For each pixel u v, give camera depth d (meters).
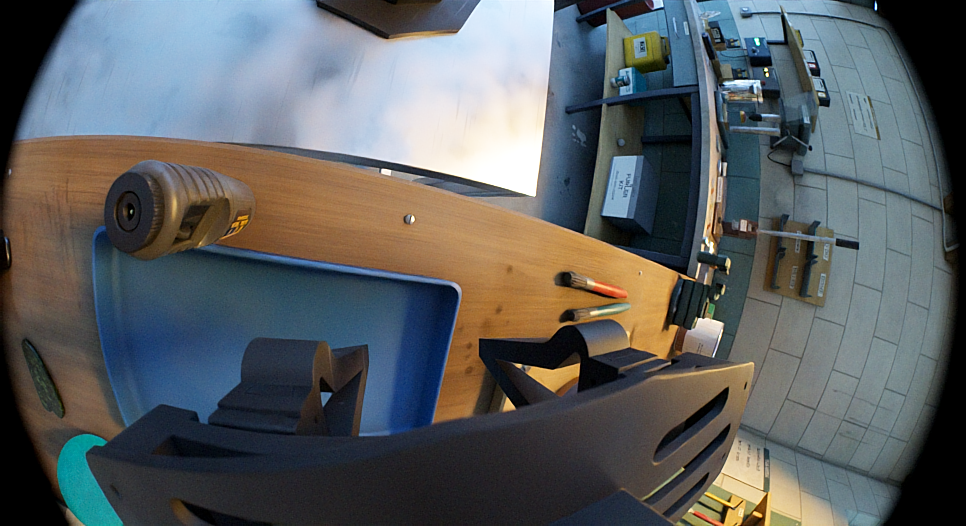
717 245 1.123
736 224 0.871
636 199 1.216
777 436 0.668
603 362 0.069
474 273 0.250
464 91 0.262
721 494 0.466
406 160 0.248
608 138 1.318
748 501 0.382
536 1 0.281
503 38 0.270
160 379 0.100
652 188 1.317
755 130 0.831
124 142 0.062
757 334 0.928
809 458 0.427
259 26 0.129
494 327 0.278
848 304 0.470
